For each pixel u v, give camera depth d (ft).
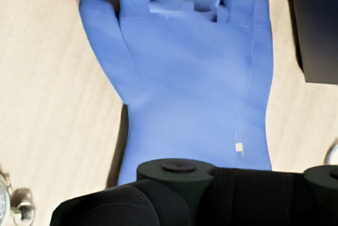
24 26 1.314
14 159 1.341
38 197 1.363
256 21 1.410
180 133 1.367
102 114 1.376
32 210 1.363
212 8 1.352
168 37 1.341
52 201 1.371
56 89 1.346
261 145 1.465
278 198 0.282
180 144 1.369
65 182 1.373
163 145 1.361
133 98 1.334
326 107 1.499
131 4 1.317
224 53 1.370
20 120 1.335
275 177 0.291
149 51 1.338
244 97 1.409
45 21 1.324
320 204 0.275
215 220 0.283
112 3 1.353
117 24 1.314
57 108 1.351
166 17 1.337
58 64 1.341
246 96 1.436
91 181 1.386
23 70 1.325
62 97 1.351
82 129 1.369
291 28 1.456
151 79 1.343
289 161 1.491
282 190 0.284
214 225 0.284
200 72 1.362
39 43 1.326
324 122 1.502
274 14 1.442
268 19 1.417
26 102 1.334
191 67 1.360
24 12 1.311
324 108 1.498
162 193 0.280
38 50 1.327
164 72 1.349
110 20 1.305
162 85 1.354
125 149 1.360
